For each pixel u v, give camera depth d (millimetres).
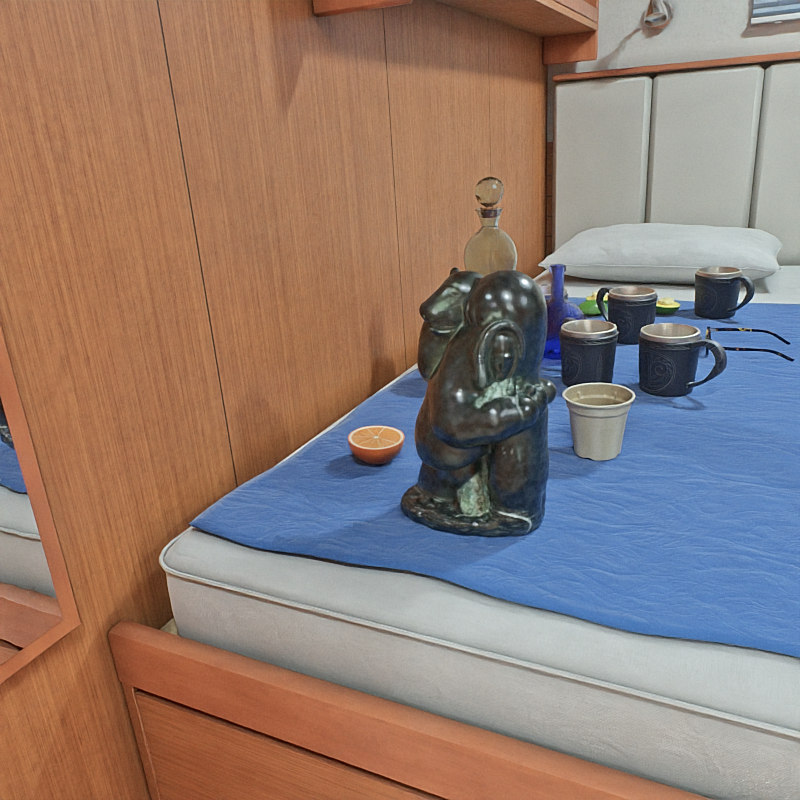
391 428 1011
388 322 1438
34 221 708
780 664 590
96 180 769
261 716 767
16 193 688
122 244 810
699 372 1258
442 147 1597
